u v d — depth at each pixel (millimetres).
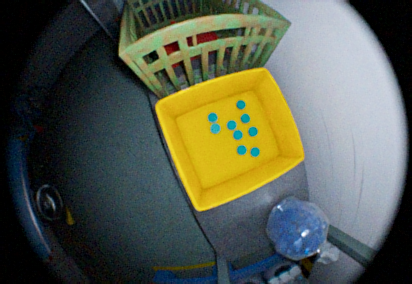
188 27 136
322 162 315
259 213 407
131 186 601
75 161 612
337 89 155
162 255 583
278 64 354
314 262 261
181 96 303
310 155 385
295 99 368
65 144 620
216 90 341
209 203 292
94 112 619
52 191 610
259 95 392
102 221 594
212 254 582
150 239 589
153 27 410
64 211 523
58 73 602
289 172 410
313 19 79
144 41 128
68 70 664
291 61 280
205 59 250
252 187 283
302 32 148
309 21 95
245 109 415
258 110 415
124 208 597
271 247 576
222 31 421
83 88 632
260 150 411
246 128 413
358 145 127
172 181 599
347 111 146
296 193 407
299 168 410
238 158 411
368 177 86
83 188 604
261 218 406
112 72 628
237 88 371
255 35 190
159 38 137
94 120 617
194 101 359
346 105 143
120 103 616
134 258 582
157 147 605
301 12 90
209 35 417
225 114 416
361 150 116
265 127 413
